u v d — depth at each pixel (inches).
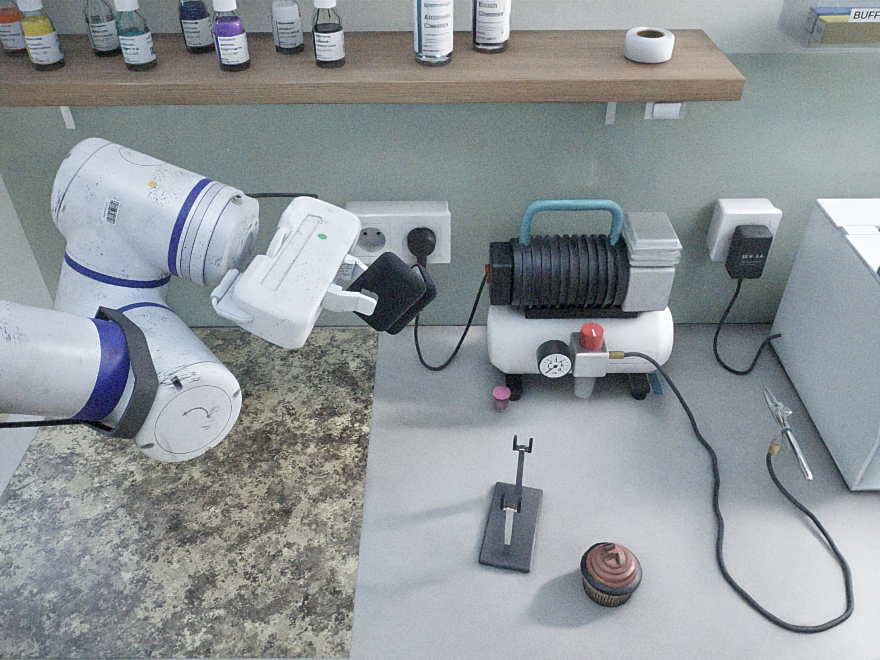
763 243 40.12
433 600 32.71
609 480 37.82
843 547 34.65
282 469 38.46
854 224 37.98
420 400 42.38
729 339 46.37
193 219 26.99
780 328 44.37
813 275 40.40
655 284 38.01
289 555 34.47
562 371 38.61
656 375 41.92
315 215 30.92
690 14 36.03
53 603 32.65
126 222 26.99
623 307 39.01
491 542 34.63
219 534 35.39
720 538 34.82
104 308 26.54
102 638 31.38
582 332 37.78
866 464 35.69
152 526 35.77
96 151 27.35
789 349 43.24
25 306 22.99
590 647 31.00
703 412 41.49
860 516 35.99
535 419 41.16
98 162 27.05
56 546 34.92
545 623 31.84
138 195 26.91
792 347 42.87
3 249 44.25
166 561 34.26
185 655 30.79
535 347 39.97
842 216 38.60
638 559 34.24
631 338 39.86
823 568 33.80
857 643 31.04
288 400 42.38
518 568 33.62
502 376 43.89
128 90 31.45
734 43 36.89
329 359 45.09
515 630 31.60
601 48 34.21
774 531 35.37
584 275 37.67
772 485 37.50
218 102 31.79
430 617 32.09
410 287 29.31
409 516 36.19
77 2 35.59
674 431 40.40
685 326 47.39
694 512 36.25
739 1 35.66
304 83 31.29
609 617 32.03
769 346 45.82
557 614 32.16
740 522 35.78
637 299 38.60
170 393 24.53
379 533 35.44
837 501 36.70
